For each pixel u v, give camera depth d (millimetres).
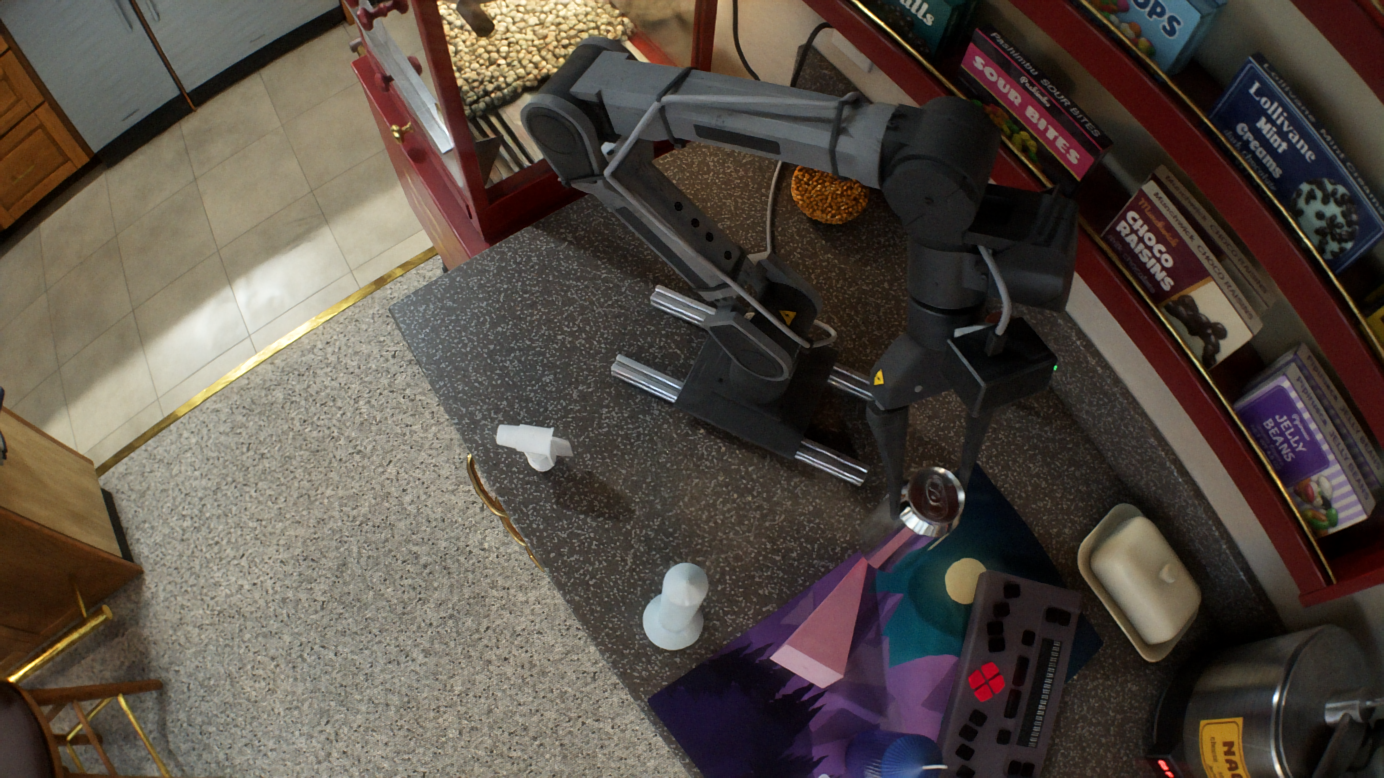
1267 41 421
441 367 874
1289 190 403
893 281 943
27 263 1930
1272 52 422
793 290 726
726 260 683
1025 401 888
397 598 1631
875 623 780
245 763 1439
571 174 598
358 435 1775
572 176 600
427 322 896
